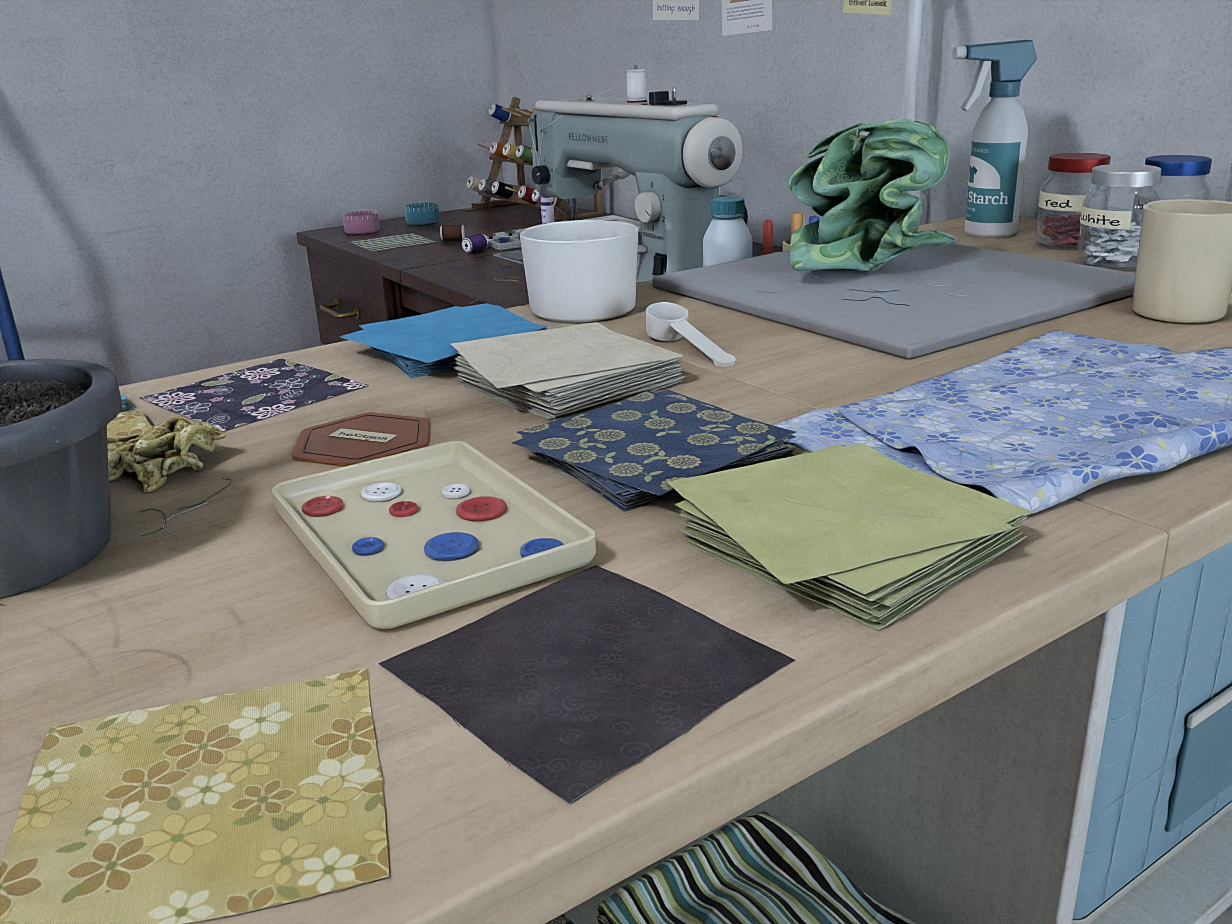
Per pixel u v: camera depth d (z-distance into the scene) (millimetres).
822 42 1571
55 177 1945
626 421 671
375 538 544
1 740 410
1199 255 841
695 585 500
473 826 354
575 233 1020
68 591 521
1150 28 1177
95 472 541
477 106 2377
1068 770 611
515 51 2283
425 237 1960
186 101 2033
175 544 565
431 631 472
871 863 785
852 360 816
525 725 403
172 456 641
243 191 2143
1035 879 653
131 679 446
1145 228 869
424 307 1724
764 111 1707
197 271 2138
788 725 398
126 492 635
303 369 854
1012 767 646
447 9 2271
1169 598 714
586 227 1018
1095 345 820
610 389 743
